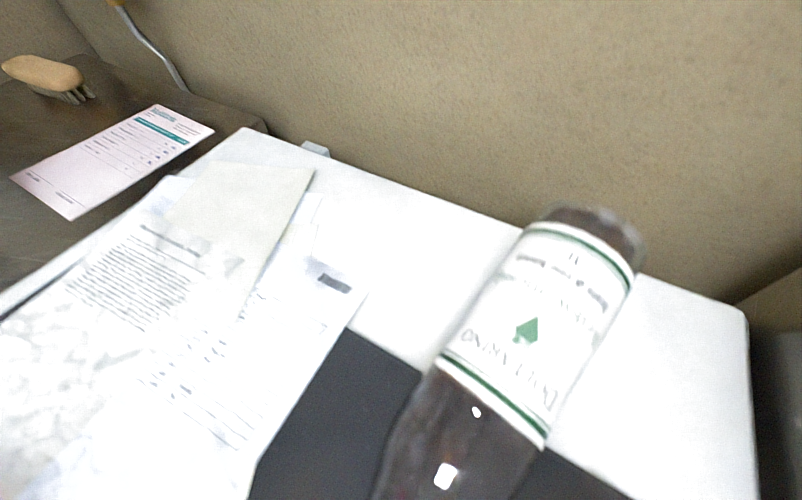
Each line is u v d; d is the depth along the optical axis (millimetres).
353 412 256
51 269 349
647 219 376
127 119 545
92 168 474
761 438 263
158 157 485
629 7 258
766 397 272
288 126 586
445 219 373
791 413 249
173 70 603
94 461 243
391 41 373
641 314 300
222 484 231
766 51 242
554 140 362
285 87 516
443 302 313
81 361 285
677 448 241
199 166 441
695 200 336
